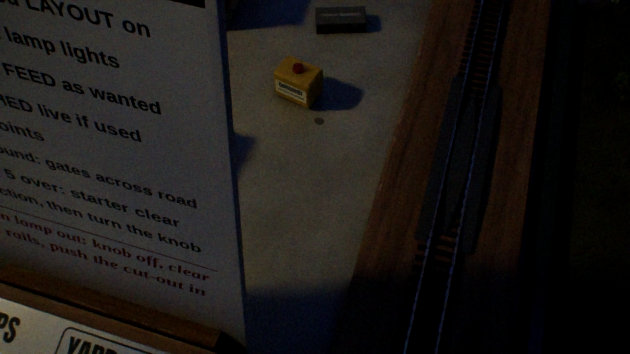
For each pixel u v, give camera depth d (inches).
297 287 14.64
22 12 6.66
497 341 13.23
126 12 6.19
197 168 7.84
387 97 18.16
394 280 14.02
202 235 9.08
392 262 14.29
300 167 16.66
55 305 11.29
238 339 11.63
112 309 11.72
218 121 7.04
